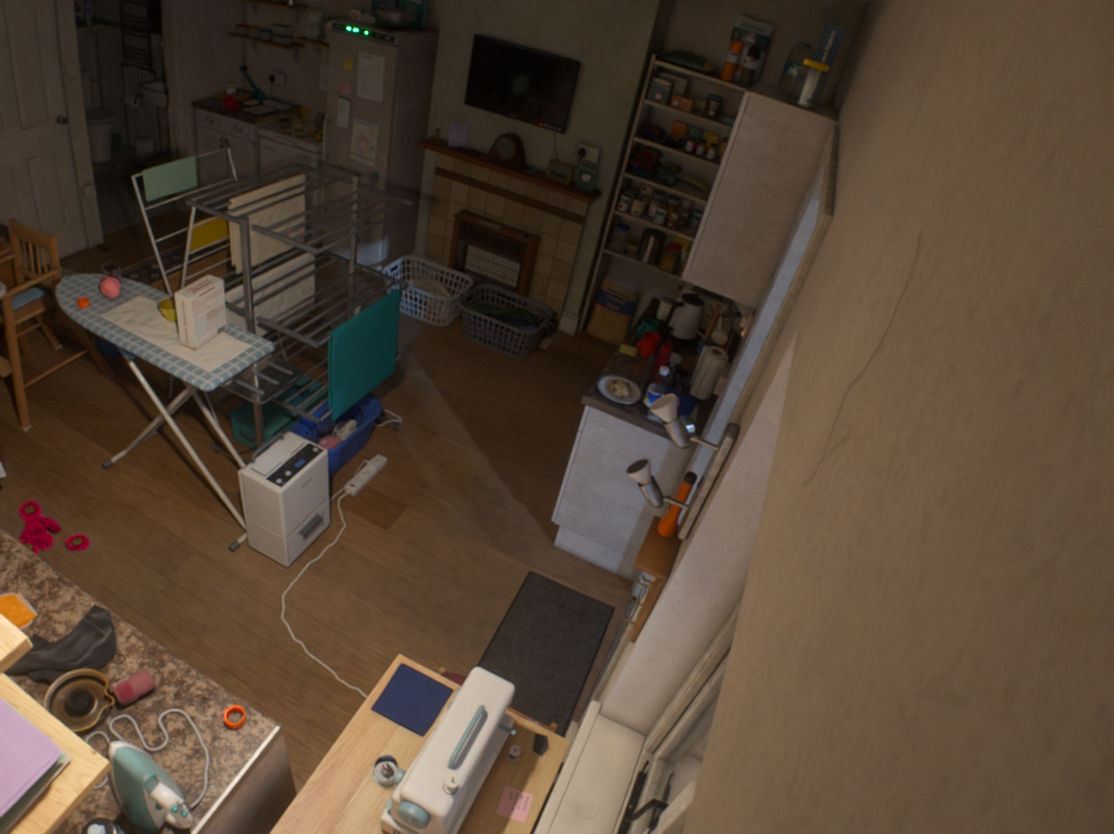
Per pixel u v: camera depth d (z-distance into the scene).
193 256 4.652
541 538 3.250
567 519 3.098
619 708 1.480
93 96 5.807
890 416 0.302
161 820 1.160
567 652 2.758
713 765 0.339
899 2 1.178
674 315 3.178
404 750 1.584
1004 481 0.169
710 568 1.148
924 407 0.259
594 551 3.141
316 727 2.276
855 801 0.171
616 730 1.496
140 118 5.848
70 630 1.443
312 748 2.212
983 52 0.363
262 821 1.513
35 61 3.469
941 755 0.141
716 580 1.157
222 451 3.191
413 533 3.102
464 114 4.290
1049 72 0.236
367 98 4.196
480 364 4.321
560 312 4.784
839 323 0.550
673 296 4.787
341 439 3.354
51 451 2.954
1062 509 0.136
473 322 4.389
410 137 4.541
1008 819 0.107
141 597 2.499
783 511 0.463
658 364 2.830
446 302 4.408
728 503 1.060
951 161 0.360
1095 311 0.150
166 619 2.455
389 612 2.735
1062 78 0.219
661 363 2.821
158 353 2.346
